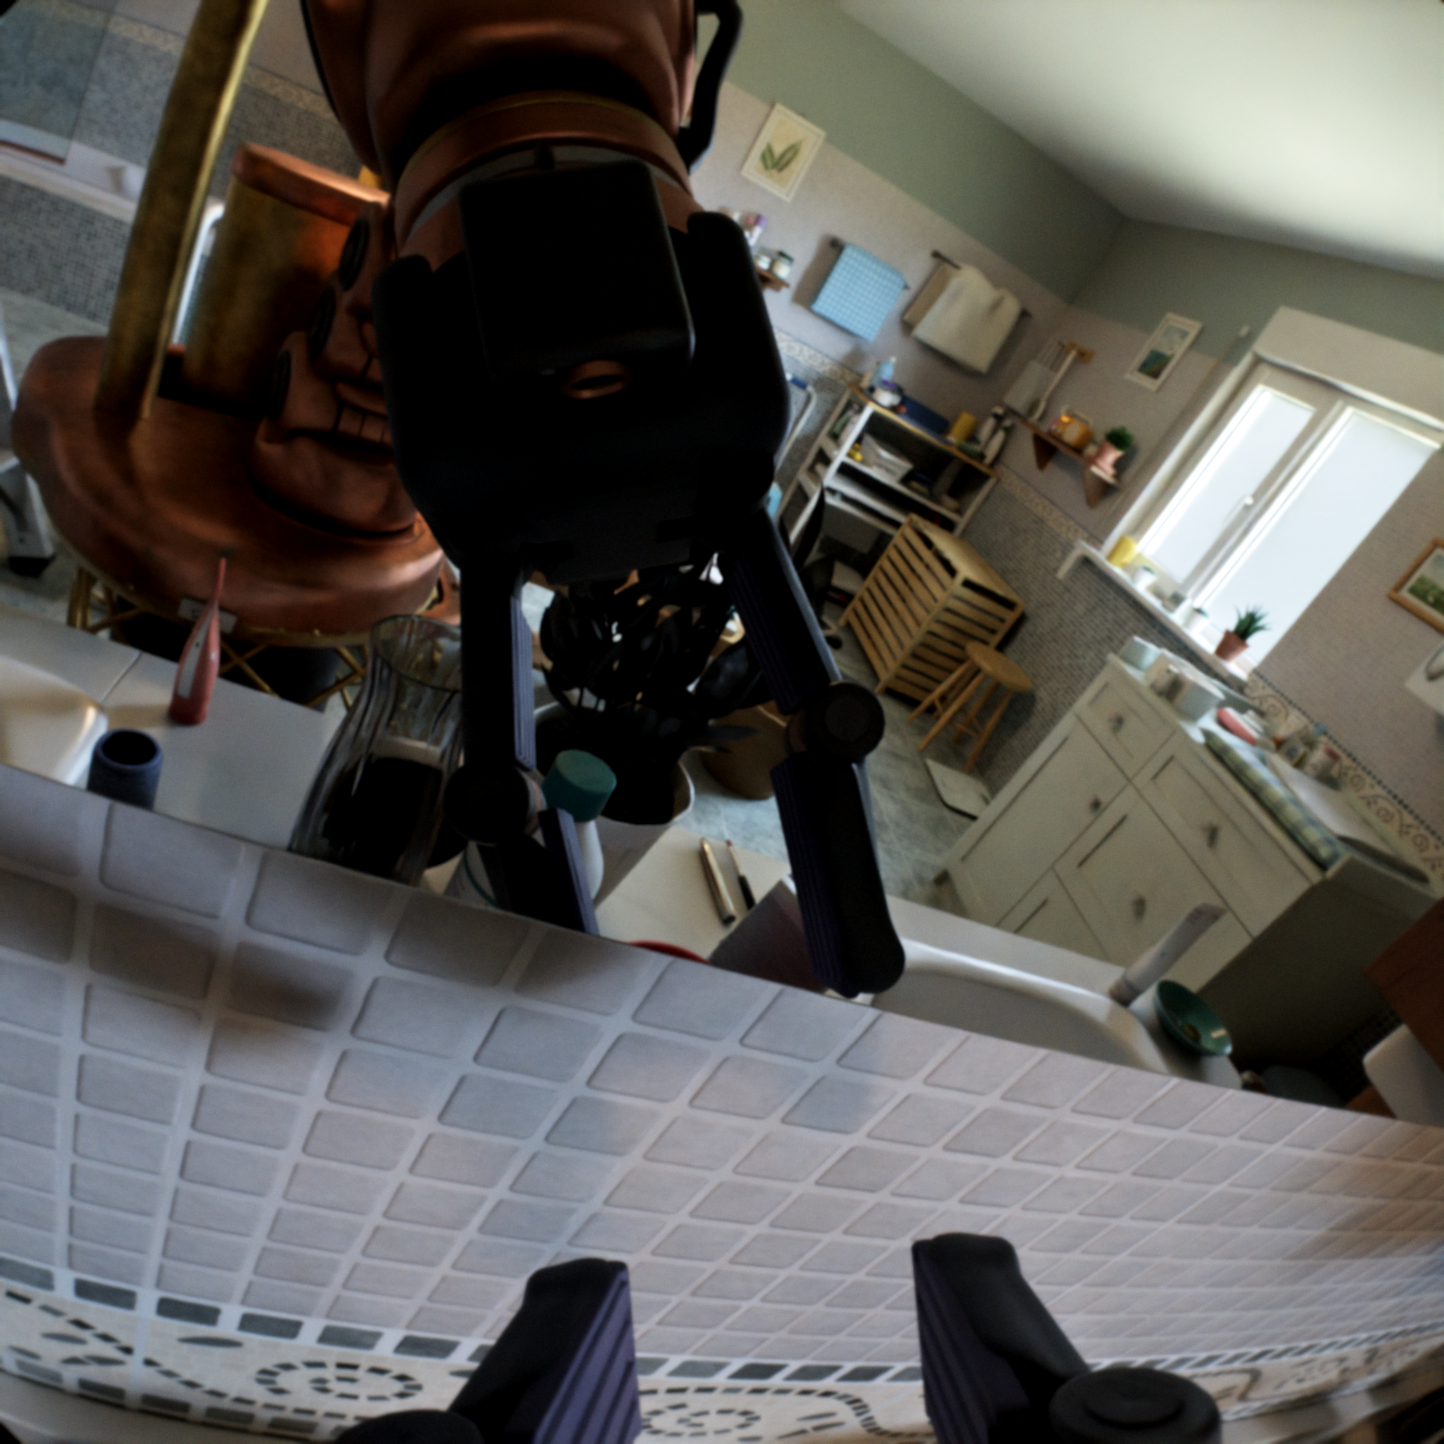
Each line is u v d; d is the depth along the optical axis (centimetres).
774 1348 24.3
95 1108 14.4
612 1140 16.6
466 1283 19.5
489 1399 7.8
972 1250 10.4
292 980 13.0
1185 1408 6.4
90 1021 13.1
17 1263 17.6
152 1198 16.2
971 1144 18.5
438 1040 14.2
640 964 13.8
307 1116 15.1
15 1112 14.2
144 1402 23.3
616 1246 19.2
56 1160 15.2
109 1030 13.2
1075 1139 19.1
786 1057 15.7
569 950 13.4
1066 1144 19.2
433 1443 6.9
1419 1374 53.5
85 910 11.8
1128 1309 27.1
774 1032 15.2
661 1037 14.9
